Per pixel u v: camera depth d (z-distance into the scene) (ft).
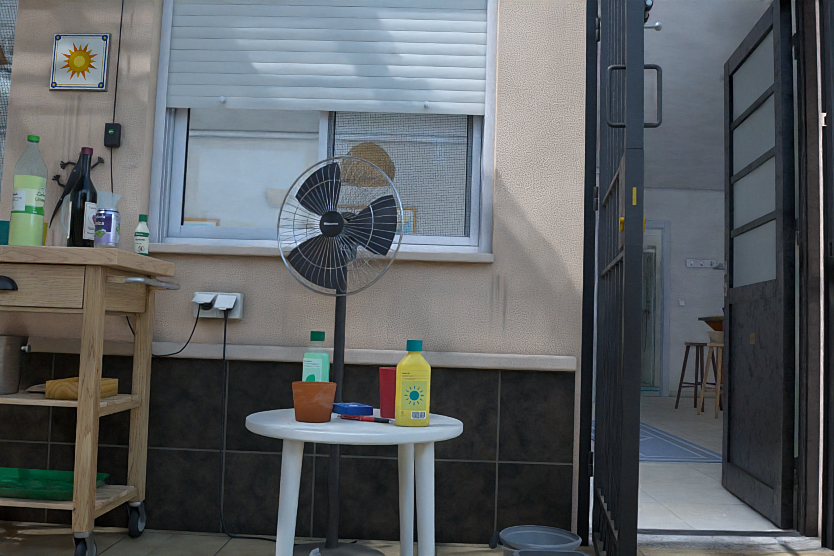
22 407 8.223
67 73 8.470
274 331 8.263
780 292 9.182
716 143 22.692
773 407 9.423
